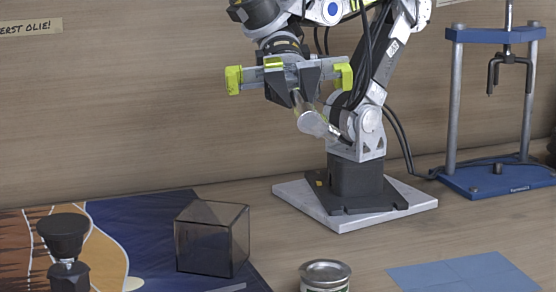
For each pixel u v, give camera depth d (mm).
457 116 1296
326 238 1113
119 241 1097
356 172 1195
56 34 1159
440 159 1449
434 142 1476
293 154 1370
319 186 1249
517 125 1543
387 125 1425
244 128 1322
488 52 1464
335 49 1341
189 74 1258
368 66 1002
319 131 902
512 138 1548
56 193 1231
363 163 1192
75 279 894
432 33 1404
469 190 1257
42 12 1140
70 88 1191
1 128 1167
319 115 891
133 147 1258
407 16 1188
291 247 1084
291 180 1343
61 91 1187
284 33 1034
